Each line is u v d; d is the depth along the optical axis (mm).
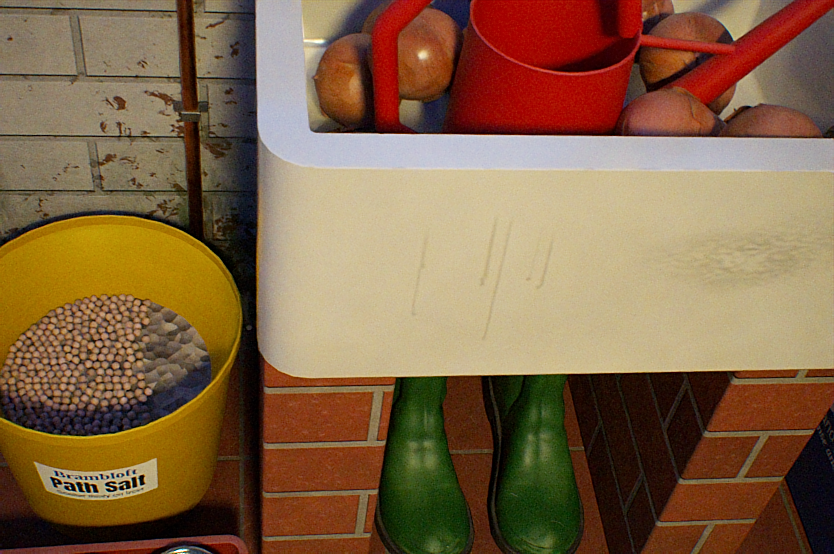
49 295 1145
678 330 782
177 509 1147
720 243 718
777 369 831
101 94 1076
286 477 933
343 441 901
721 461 980
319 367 776
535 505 1172
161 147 1132
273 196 666
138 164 1146
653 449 1064
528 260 713
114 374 1106
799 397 915
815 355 820
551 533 1153
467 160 652
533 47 861
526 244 701
